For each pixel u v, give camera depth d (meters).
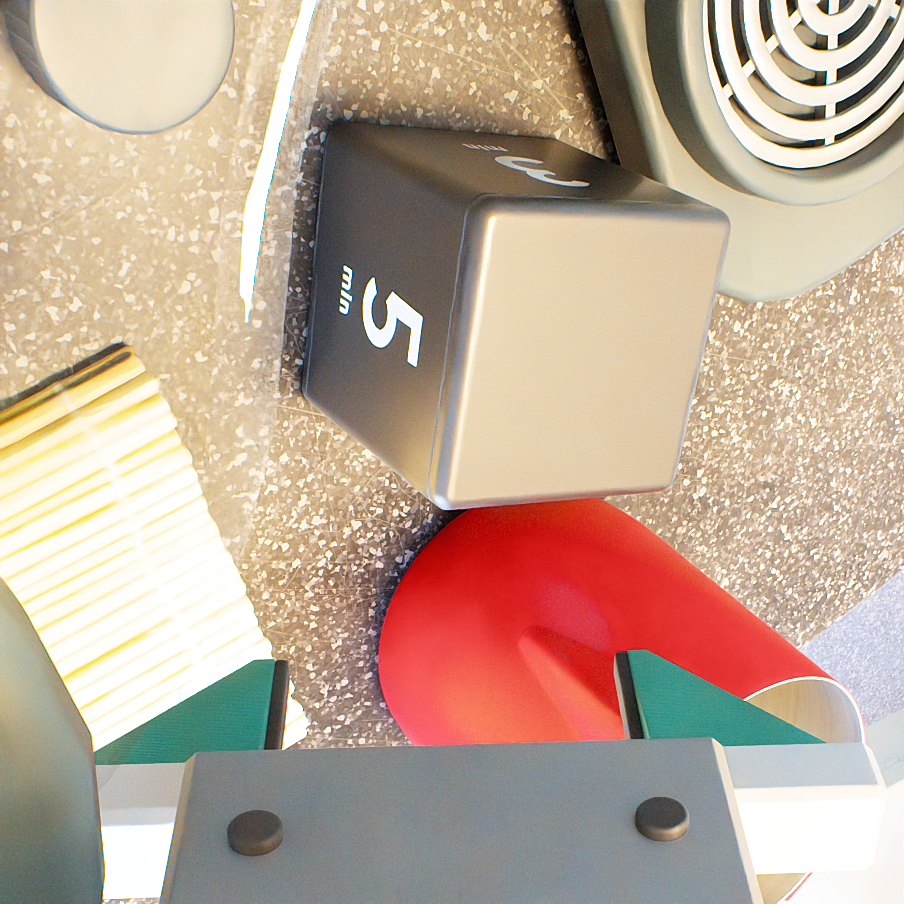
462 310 0.291
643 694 0.219
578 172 0.323
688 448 0.436
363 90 0.327
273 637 0.385
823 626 0.514
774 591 0.490
